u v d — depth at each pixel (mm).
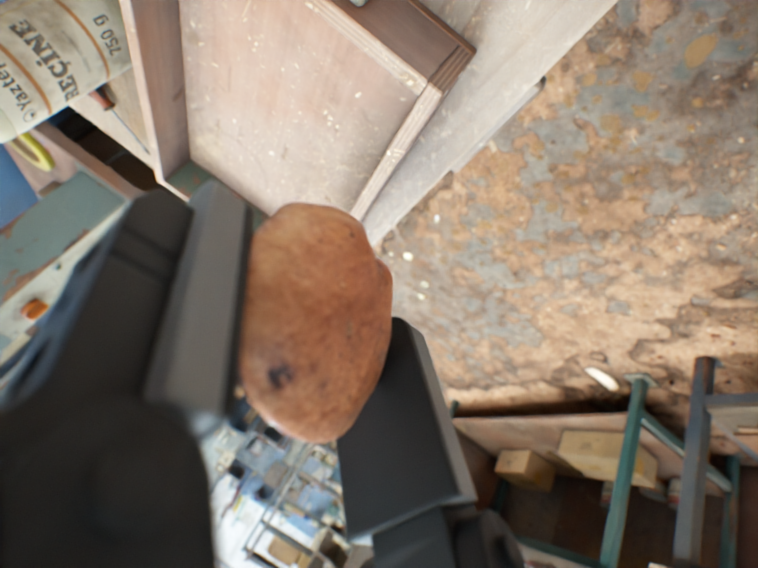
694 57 878
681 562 1151
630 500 2239
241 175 511
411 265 1998
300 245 57
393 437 70
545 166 1245
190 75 415
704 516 1906
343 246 61
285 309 53
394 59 237
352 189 426
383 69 303
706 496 1951
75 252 764
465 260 1768
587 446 1941
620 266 1390
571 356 1919
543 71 259
